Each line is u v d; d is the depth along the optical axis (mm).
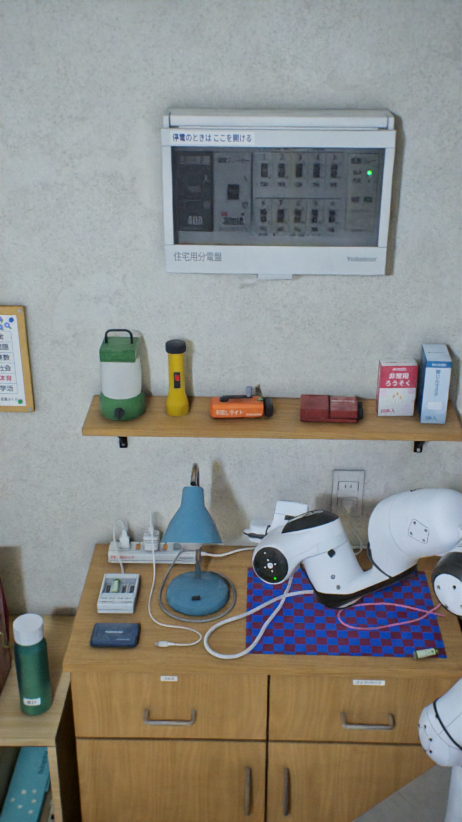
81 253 2092
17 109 1961
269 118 1866
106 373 2085
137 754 2162
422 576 2313
